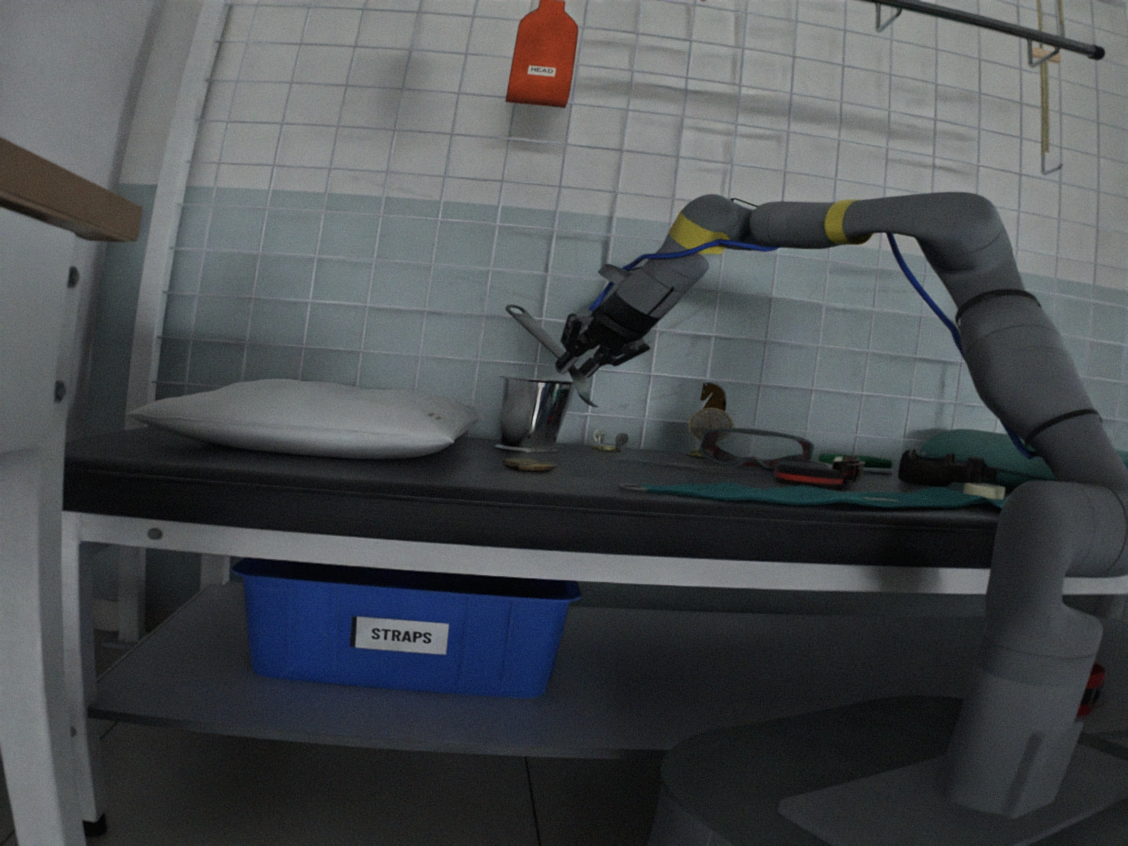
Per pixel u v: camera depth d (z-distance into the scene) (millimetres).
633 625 1378
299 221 1530
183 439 1004
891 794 627
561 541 818
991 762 592
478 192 1556
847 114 1608
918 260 1650
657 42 1558
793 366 1645
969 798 600
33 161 331
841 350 1652
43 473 438
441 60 1523
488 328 1583
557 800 1078
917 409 1679
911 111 1620
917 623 1487
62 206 369
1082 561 572
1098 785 630
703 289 1543
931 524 856
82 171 1326
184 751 1094
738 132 1591
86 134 1303
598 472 1039
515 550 836
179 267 1516
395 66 1516
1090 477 633
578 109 1558
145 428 1105
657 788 1135
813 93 1597
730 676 1147
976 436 1427
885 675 1177
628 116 1505
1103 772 658
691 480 1034
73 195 377
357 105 1517
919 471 1208
